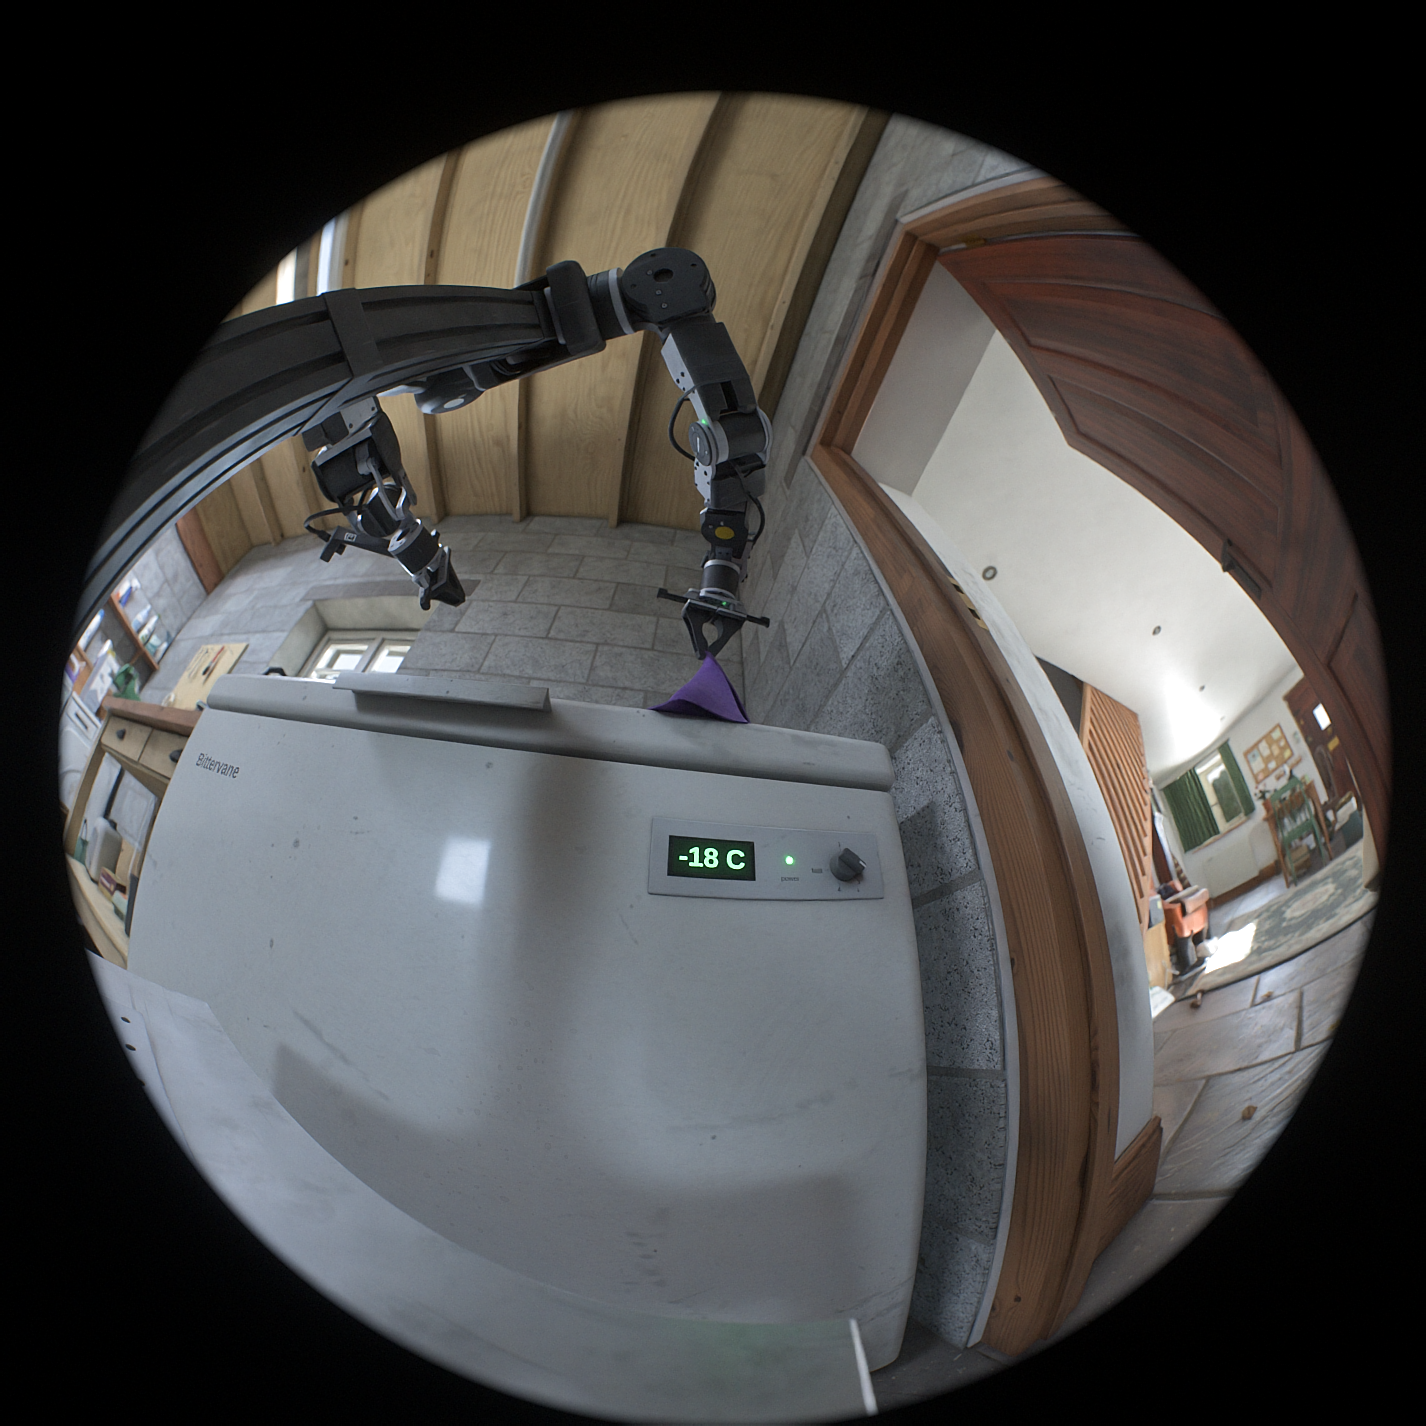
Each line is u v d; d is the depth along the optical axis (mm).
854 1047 270
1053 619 1760
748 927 310
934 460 1160
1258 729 1957
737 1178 193
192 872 143
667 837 332
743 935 306
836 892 341
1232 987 505
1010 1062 256
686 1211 169
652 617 1676
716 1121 219
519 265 602
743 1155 205
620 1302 97
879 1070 260
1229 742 2495
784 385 1408
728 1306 107
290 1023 144
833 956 311
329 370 52
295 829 230
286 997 154
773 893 328
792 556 1126
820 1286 125
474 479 1700
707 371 285
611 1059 231
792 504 1163
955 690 472
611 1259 127
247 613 1103
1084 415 550
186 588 771
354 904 225
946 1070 323
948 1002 359
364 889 235
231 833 190
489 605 1509
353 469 214
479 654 1361
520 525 1901
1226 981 576
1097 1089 176
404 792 289
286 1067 119
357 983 194
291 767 254
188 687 743
